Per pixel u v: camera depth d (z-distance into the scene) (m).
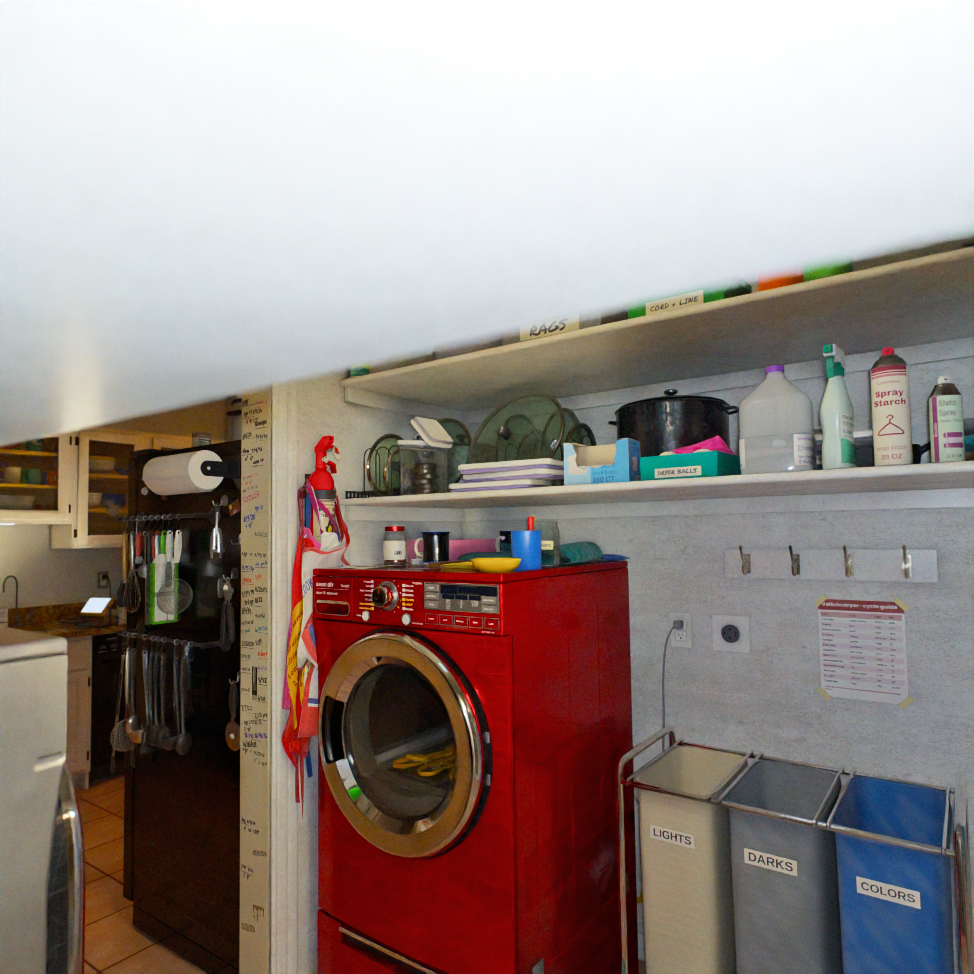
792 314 1.544
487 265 0.196
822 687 1.943
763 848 1.613
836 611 1.928
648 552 2.265
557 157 0.140
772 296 1.428
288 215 0.163
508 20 0.102
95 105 0.121
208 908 2.165
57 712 0.859
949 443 1.262
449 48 0.108
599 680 1.963
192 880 2.223
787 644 2.002
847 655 1.908
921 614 1.809
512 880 1.565
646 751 2.246
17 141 0.131
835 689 1.923
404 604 1.756
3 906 0.803
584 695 1.884
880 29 0.105
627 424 1.946
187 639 2.288
